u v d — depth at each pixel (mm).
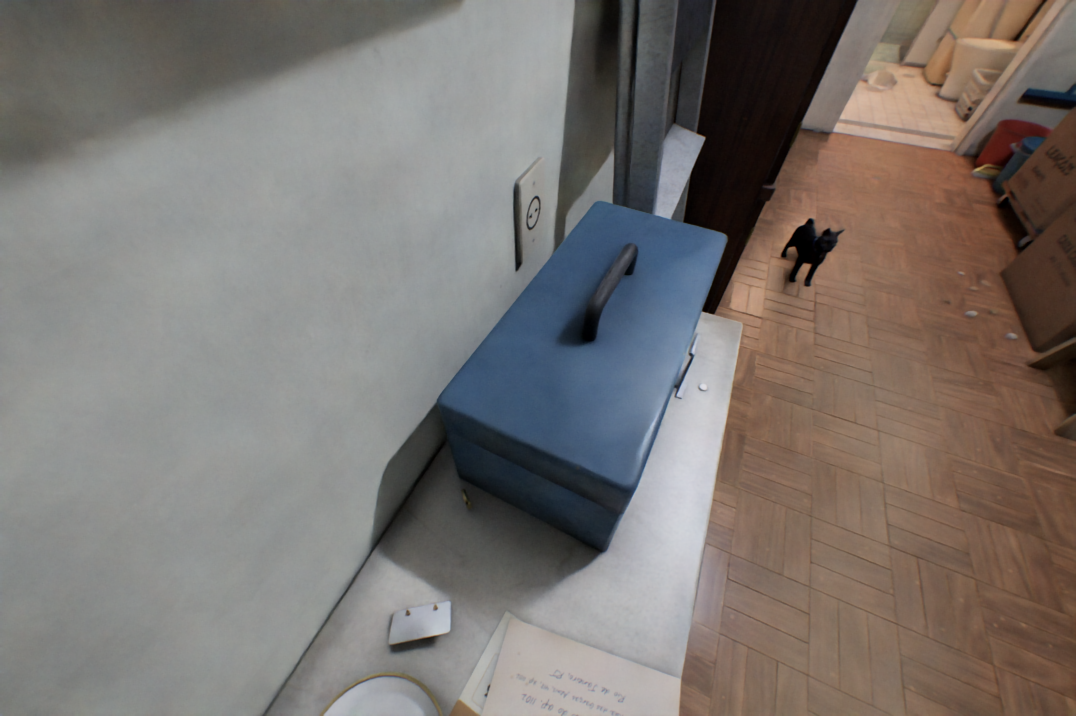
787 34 822
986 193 2566
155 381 202
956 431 1475
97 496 195
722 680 1017
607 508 366
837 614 1109
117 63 155
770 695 999
